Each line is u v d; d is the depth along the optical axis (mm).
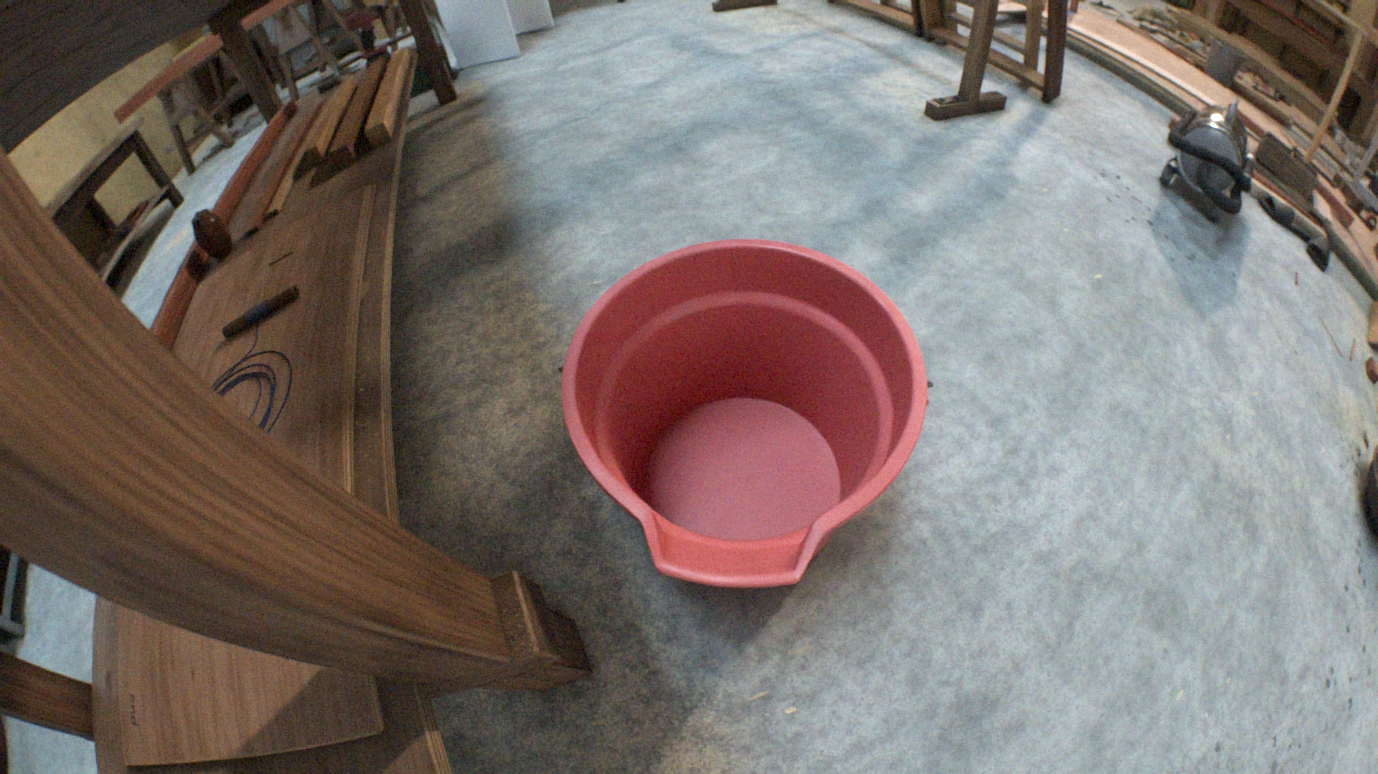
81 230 1376
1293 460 435
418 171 1233
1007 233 819
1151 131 1092
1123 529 477
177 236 1488
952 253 798
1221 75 1464
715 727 441
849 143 1043
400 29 3062
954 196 897
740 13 1810
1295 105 1630
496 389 734
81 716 206
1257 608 342
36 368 55
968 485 557
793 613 503
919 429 337
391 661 221
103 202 1556
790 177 974
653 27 1775
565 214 982
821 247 836
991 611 463
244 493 132
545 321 805
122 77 1614
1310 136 1290
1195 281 698
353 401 439
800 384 593
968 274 765
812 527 308
